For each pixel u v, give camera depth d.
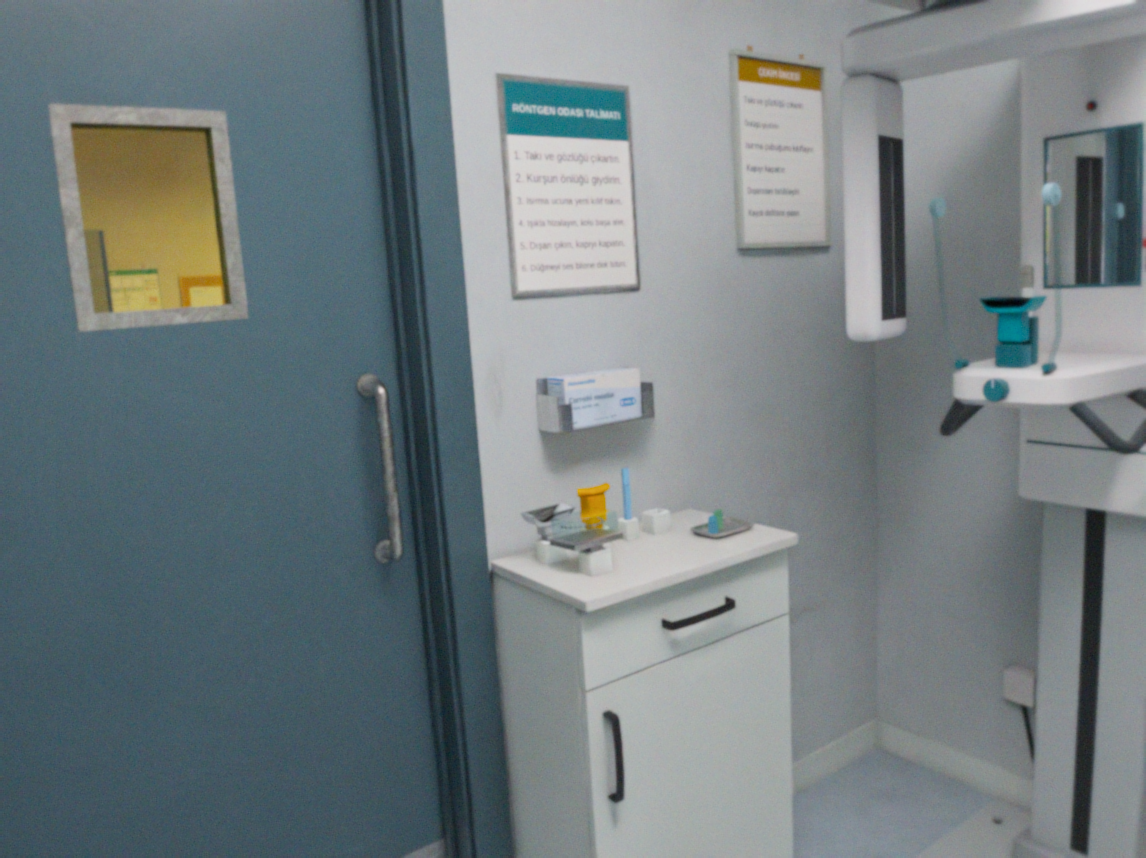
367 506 1.652
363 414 1.631
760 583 1.729
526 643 1.638
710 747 1.690
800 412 2.215
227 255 1.463
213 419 1.476
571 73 1.728
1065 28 1.248
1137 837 1.763
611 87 1.780
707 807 1.701
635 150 1.837
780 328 2.144
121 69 1.344
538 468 1.768
